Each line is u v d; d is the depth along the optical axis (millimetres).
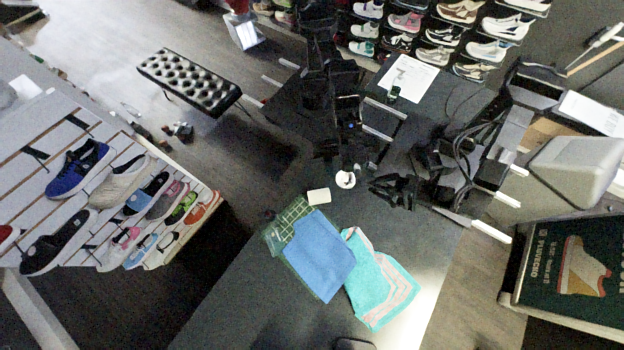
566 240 1344
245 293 678
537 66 433
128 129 1991
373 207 788
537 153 1337
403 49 2072
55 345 1400
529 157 1404
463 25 1768
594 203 1140
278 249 728
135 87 2506
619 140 1117
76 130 728
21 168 659
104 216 970
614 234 1145
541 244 1472
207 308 662
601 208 1794
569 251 1293
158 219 1135
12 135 609
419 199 446
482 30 1721
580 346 1132
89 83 2552
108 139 826
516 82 432
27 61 1293
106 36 2940
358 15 2209
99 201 828
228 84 1894
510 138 413
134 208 980
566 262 1273
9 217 692
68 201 816
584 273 1164
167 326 1500
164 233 1365
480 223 736
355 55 2555
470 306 1517
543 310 1231
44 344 1403
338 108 412
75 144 746
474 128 441
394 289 666
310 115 931
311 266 698
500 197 775
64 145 721
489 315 1491
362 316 622
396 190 438
